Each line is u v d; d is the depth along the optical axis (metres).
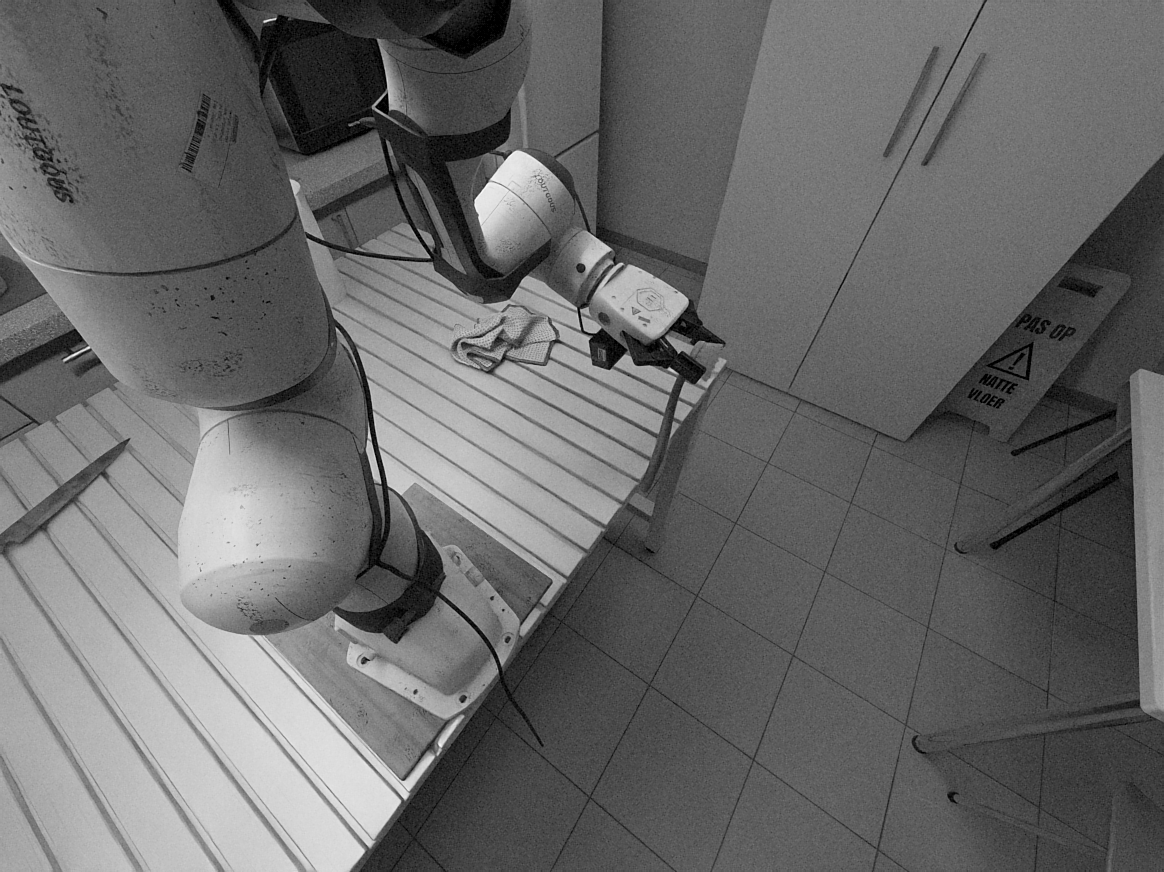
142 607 0.641
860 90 1.227
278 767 0.530
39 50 0.142
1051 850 1.106
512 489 0.749
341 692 0.564
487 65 0.322
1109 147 1.051
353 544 0.319
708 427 1.891
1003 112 1.108
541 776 1.203
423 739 0.534
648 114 2.154
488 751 1.237
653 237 2.558
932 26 1.083
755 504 1.675
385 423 0.835
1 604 0.646
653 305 0.605
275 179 0.212
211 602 0.270
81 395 1.043
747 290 1.781
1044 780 1.187
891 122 1.233
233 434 0.313
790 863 1.097
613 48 2.057
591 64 1.789
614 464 0.776
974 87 1.108
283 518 0.285
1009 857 1.100
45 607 0.654
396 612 0.493
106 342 0.213
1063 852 1.104
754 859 1.102
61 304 0.204
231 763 0.543
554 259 0.608
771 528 1.618
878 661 1.359
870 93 1.219
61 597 0.651
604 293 0.599
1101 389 1.854
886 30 1.129
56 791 0.519
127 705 0.569
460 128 0.356
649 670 1.351
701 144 2.108
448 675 0.524
